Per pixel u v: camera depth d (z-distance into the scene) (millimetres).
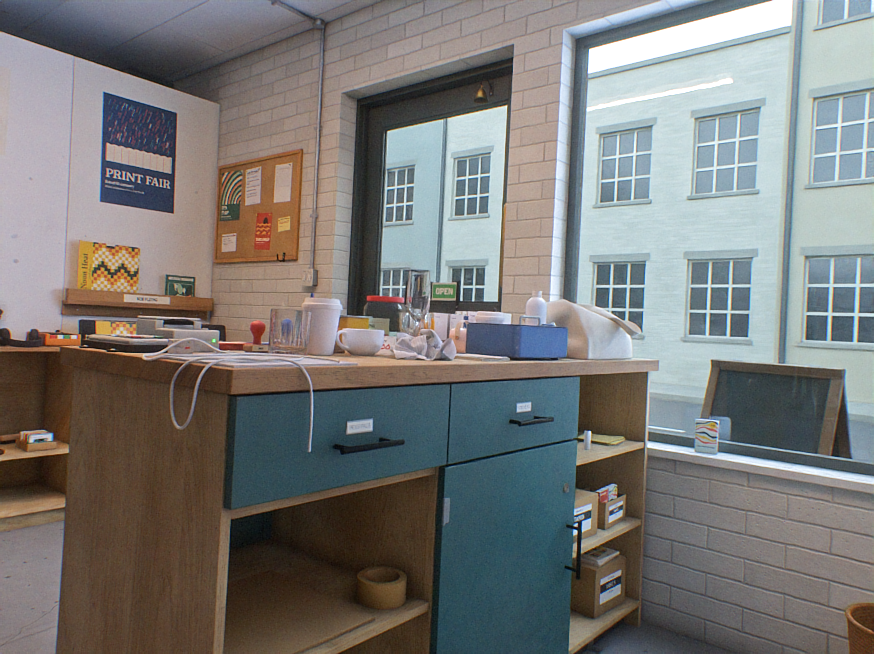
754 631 2055
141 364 1146
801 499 1984
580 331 1981
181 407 1078
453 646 1414
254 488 1014
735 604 2092
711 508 2146
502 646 1560
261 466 1022
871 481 1880
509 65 2853
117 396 1223
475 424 1450
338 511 1573
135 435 1173
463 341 1873
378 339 1531
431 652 1378
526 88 2662
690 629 2177
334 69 3426
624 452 2114
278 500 1078
